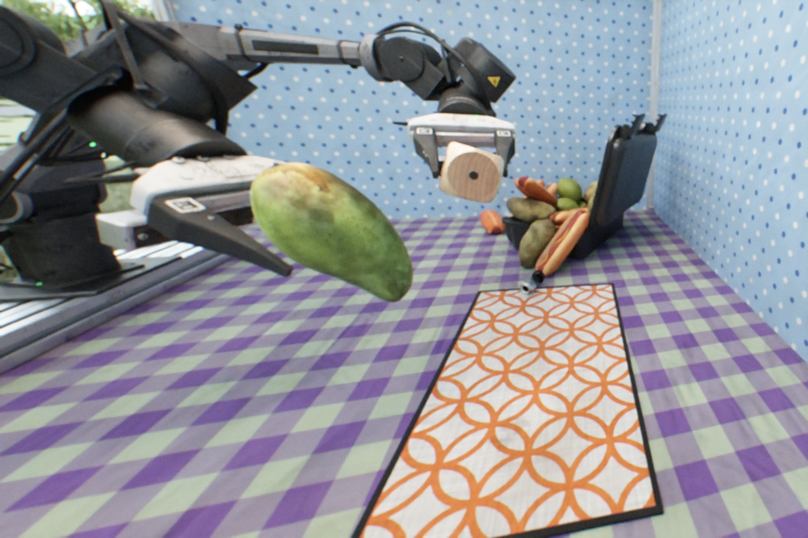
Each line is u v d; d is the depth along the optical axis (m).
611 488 0.304
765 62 0.527
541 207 0.752
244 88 0.333
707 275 0.712
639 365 0.455
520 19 0.888
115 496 0.284
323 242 0.277
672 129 0.927
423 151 0.367
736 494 0.307
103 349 0.439
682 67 0.838
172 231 0.258
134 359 0.426
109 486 0.291
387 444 0.337
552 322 0.530
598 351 0.472
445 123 0.413
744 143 0.594
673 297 0.623
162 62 0.294
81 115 0.277
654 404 0.397
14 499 0.279
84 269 0.497
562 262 0.739
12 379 0.389
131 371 0.408
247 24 0.753
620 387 0.414
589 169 1.058
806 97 0.449
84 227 0.494
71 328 0.453
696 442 0.354
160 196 0.262
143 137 0.280
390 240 0.328
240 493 0.290
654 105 1.036
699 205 0.786
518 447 0.336
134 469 0.304
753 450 0.348
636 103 1.034
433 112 0.899
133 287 0.522
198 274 0.619
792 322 0.499
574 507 0.288
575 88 0.975
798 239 0.478
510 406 0.381
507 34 0.890
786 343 0.513
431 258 0.729
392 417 0.365
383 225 0.322
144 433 0.336
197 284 0.593
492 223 0.868
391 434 0.347
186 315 0.512
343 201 0.288
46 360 0.418
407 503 0.286
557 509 0.286
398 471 0.310
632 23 0.963
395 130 0.889
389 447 0.334
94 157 0.478
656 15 0.955
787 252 0.501
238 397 0.380
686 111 0.829
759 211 0.563
